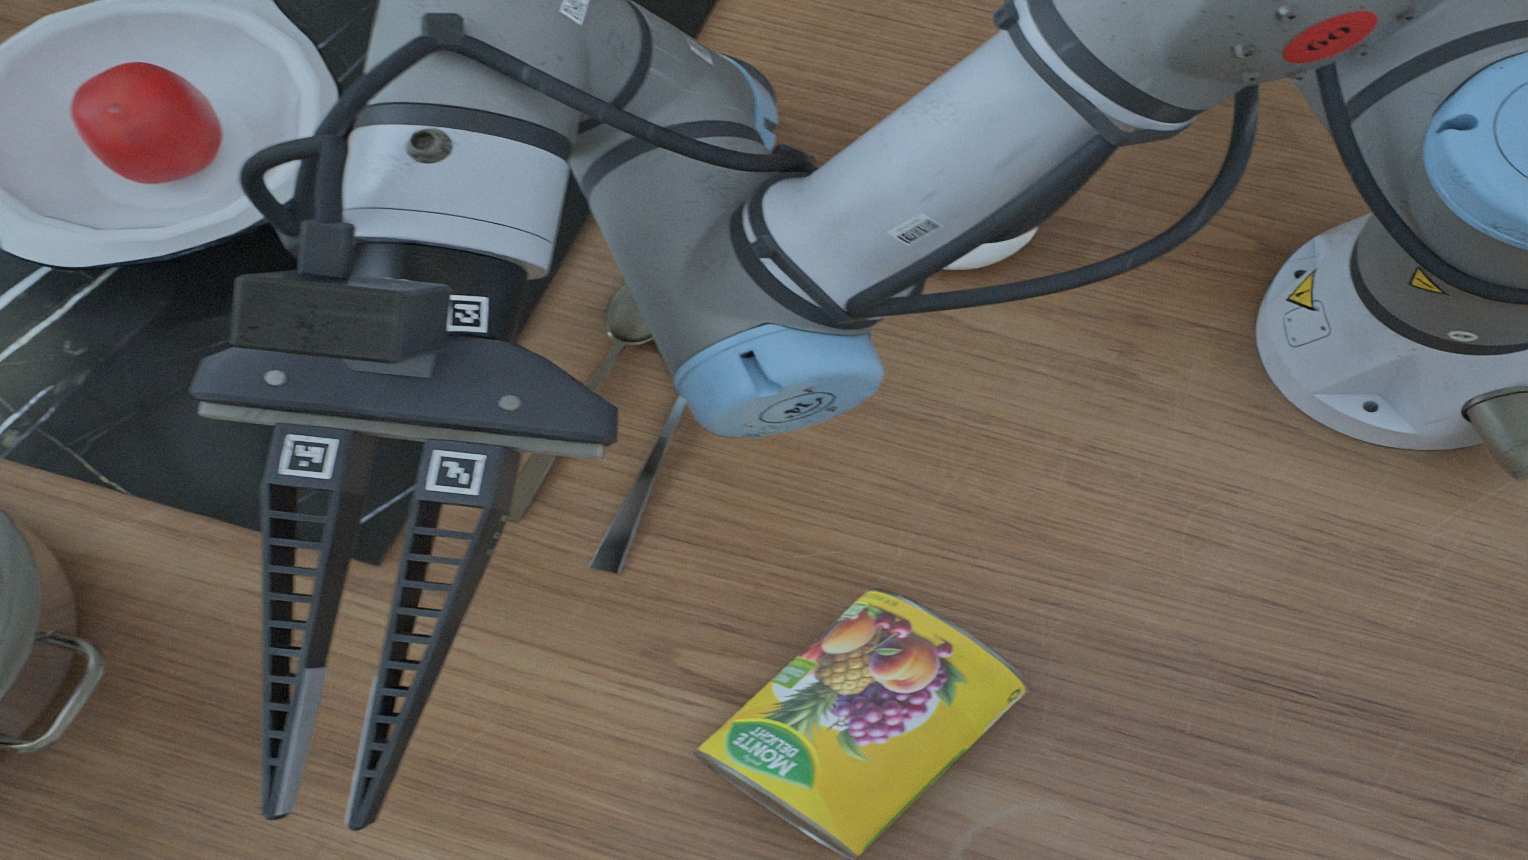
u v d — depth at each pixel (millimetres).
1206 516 787
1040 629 770
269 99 863
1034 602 774
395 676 551
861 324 583
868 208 545
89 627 784
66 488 810
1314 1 448
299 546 545
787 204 566
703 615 777
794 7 899
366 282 487
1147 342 821
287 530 561
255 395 547
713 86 625
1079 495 793
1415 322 714
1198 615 770
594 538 793
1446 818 733
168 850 745
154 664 777
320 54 850
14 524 731
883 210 542
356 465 556
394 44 548
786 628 773
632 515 792
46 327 839
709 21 898
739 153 565
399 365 532
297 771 549
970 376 817
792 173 591
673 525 794
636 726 759
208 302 841
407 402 542
